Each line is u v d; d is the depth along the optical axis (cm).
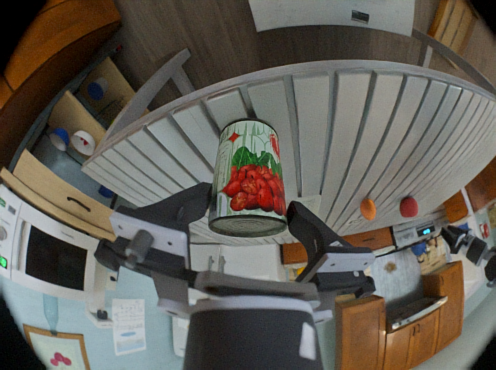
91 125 42.6
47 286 13.7
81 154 55.6
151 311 88.1
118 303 63.7
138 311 76.3
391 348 68.8
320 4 20.0
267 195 12.6
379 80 11.4
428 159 21.6
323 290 7.6
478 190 94.5
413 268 122.1
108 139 24.4
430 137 16.7
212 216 12.5
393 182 29.8
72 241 30.4
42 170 20.4
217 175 14.4
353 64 14.2
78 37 15.1
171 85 77.9
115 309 59.4
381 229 108.4
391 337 75.6
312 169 25.5
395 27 19.0
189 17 46.0
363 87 12.6
